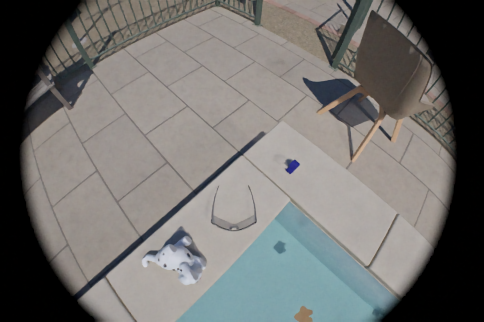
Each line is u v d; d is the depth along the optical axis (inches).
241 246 23.34
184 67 68.67
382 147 54.74
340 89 65.58
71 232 41.20
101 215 43.63
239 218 24.91
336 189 27.03
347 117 59.58
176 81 65.24
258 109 60.05
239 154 52.49
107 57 72.09
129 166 49.95
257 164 28.61
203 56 71.85
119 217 43.66
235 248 23.21
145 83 64.59
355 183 27.50
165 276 21.44
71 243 40.00
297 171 28.22
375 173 50.62
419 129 58.66
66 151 51.53
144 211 44.58
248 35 79.53
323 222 24.84
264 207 25.66
